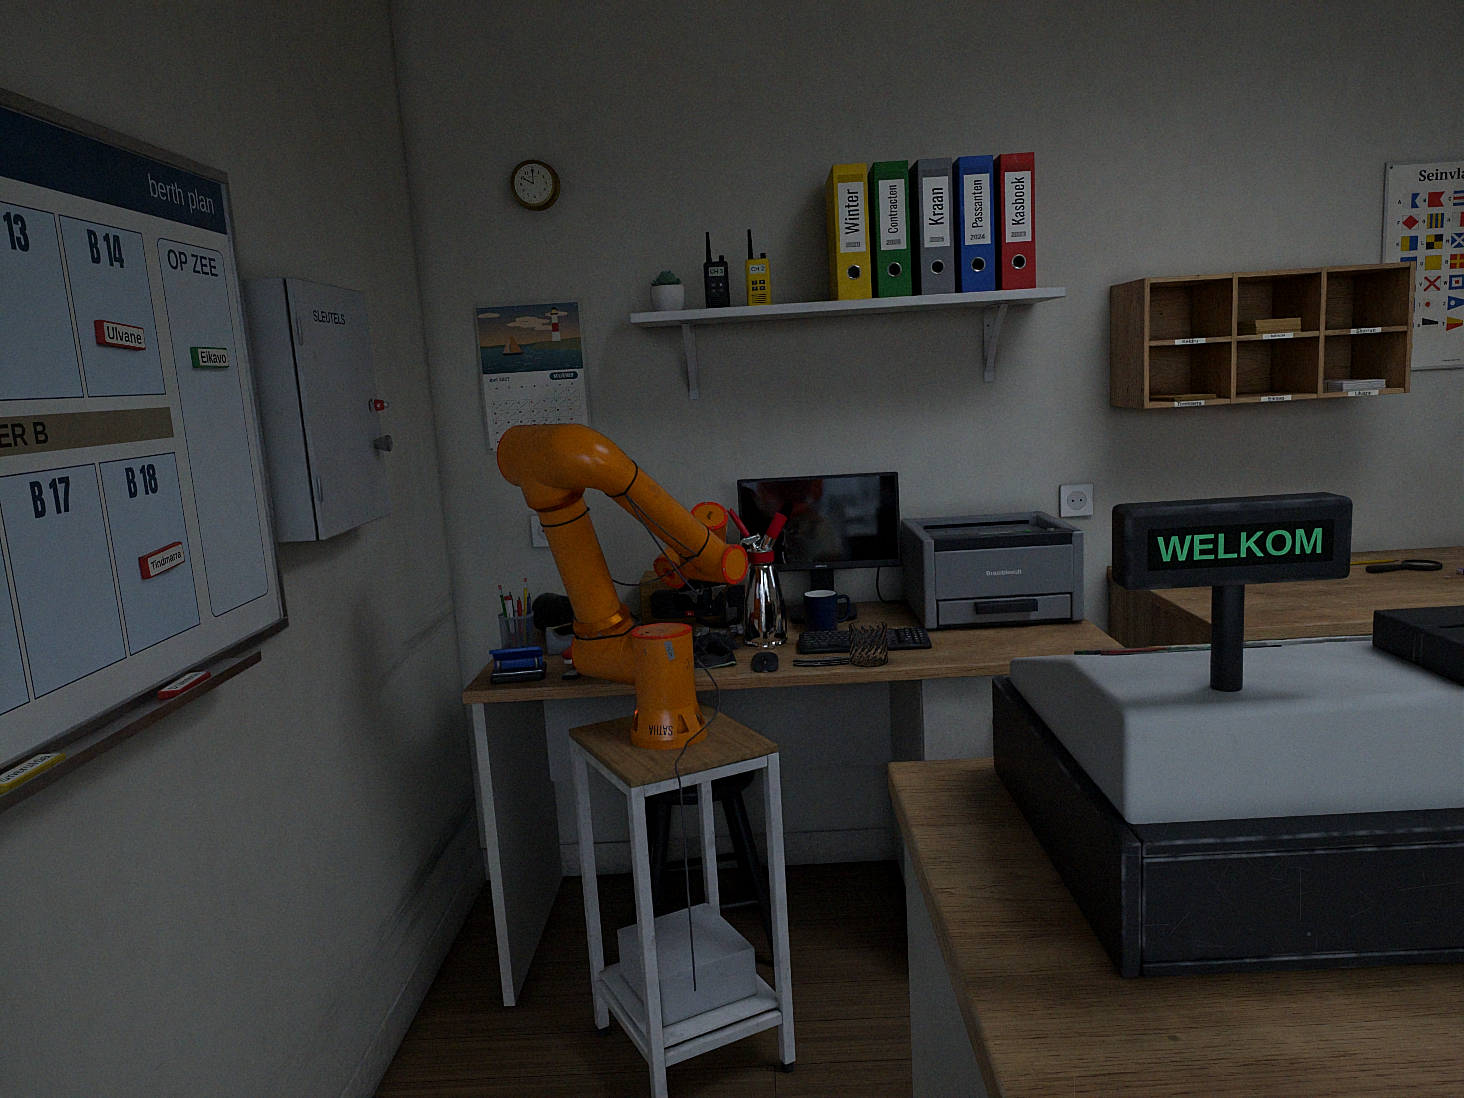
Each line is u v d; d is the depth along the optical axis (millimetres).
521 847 2515
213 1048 1539
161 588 1444
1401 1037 676
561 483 1878
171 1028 1437
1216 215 2661
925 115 2628
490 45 2611
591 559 2004
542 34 2605
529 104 2633
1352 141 2627
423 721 2547
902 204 2418
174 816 1473
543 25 2602
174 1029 1444
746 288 2549
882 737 2851
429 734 2586
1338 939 744
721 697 2837
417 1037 2279
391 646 2359
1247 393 2695
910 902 1134
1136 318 2521
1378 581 2449
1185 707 753
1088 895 822
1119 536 763
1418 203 2643
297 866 1839
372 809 2195
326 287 1889
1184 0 2576
